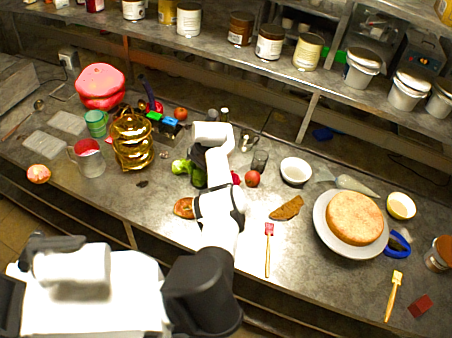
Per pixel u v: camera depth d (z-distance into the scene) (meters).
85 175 1.163
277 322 1.518
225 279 0.527
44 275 0.395
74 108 1.446
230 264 0.586
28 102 1.440
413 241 1.155
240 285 1.311
